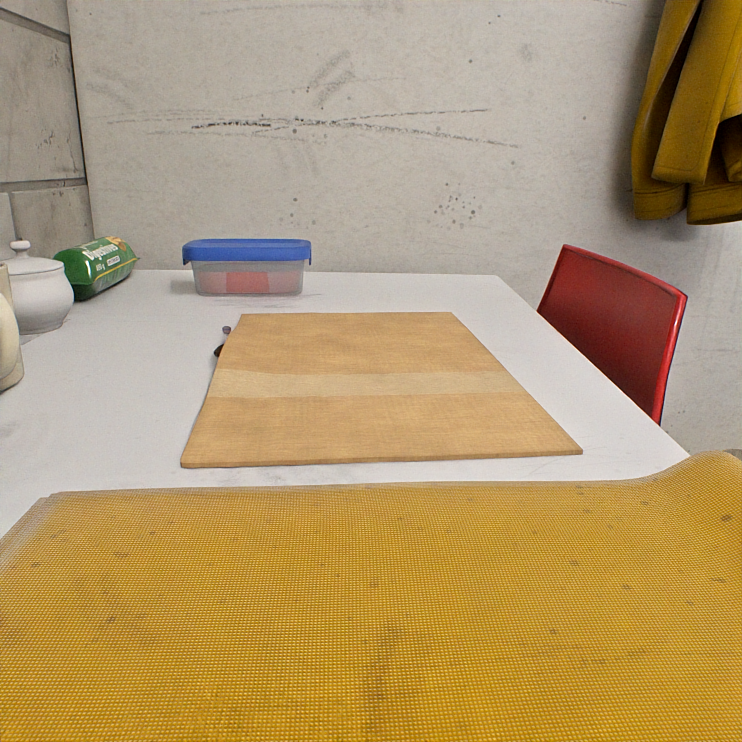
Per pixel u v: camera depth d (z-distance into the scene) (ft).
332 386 1.532
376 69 2.989
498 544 0.884
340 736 0.583
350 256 3.318
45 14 2.697
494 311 2.391
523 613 0.752
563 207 3.219
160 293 2.615
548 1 2.875
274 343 1.852
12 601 0.739
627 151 3.116
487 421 1.337
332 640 0.704
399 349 1.838
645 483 1.045
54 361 1.719
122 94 3.031
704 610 0.757
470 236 3.276
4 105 2.425
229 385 1.501
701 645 0.699
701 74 2.525
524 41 2.939
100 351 1.815
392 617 0.743
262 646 0.693
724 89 2.438
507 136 3.096
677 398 3.603
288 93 3.030
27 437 1.246
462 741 0.579
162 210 3.235
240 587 0.790
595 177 3.163
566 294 2.582
